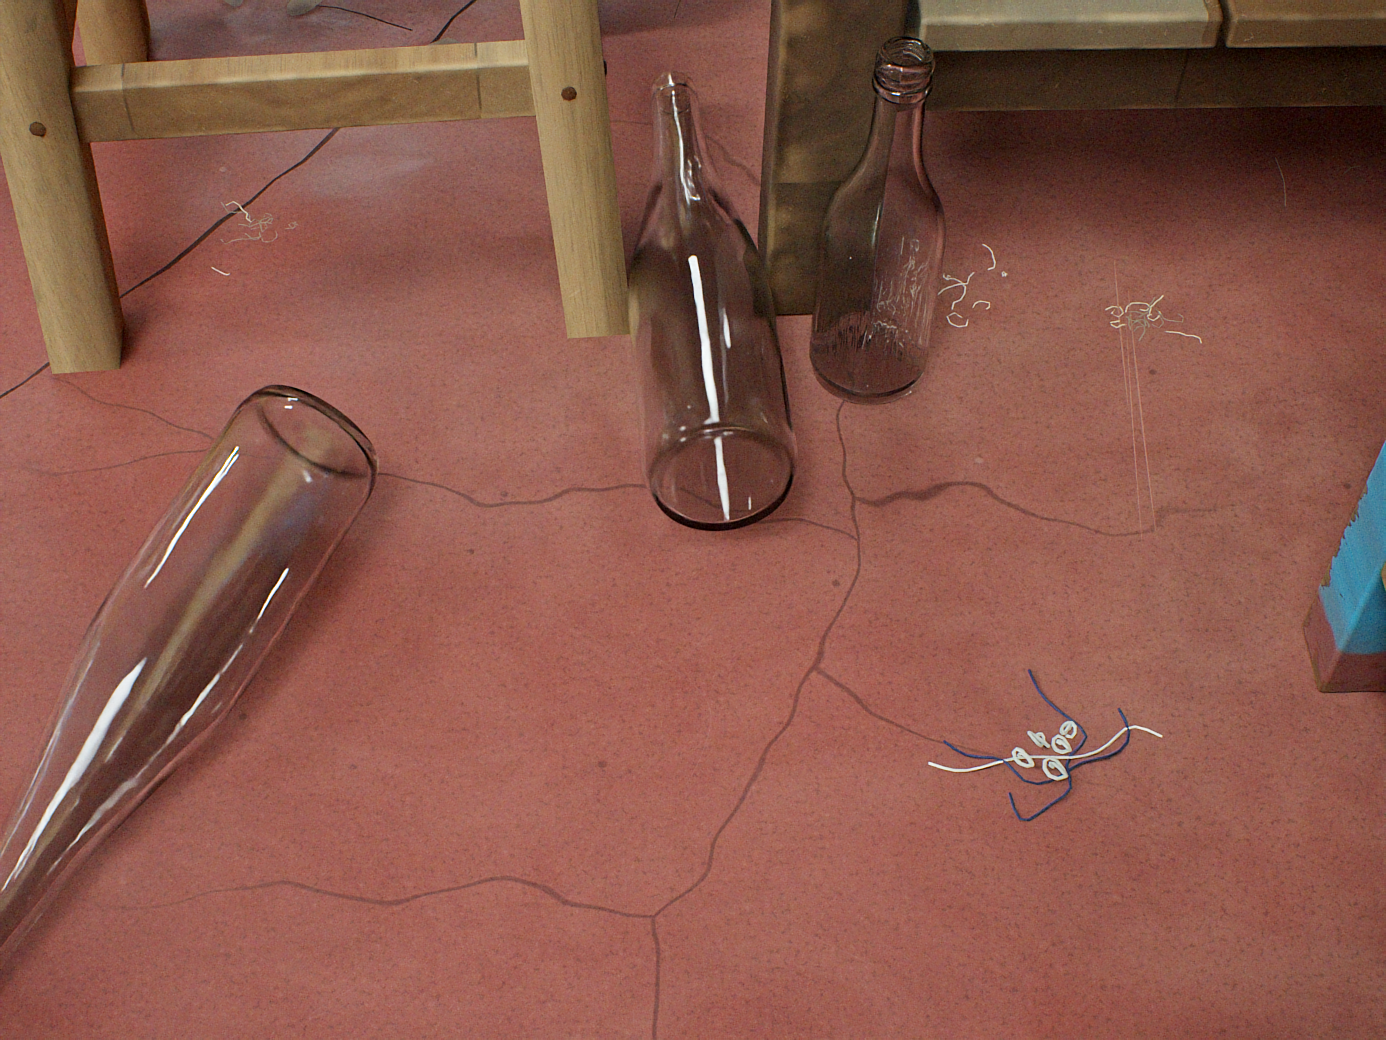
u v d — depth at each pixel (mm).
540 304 1107
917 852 907
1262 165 1179
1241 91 1003
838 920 887
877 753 938
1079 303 1111
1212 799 925
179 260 1125
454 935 881
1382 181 1171
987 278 1122
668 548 1008
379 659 967
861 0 934
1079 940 882
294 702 952
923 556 1006
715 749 938
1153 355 1088
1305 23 952
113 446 1045
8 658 966
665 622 981
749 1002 863
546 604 987
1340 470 1042
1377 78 999
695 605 987
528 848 907
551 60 953
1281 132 1196
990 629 980
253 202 1153
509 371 1078
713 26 1250
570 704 953
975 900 893
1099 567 1003
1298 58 988
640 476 1035
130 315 1100
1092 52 981
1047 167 1176
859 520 1020
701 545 1009
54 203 988
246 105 966
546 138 987
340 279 1117
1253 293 1117
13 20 907
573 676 962
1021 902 893
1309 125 1200
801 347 1090
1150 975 872
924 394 1070
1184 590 995
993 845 909
